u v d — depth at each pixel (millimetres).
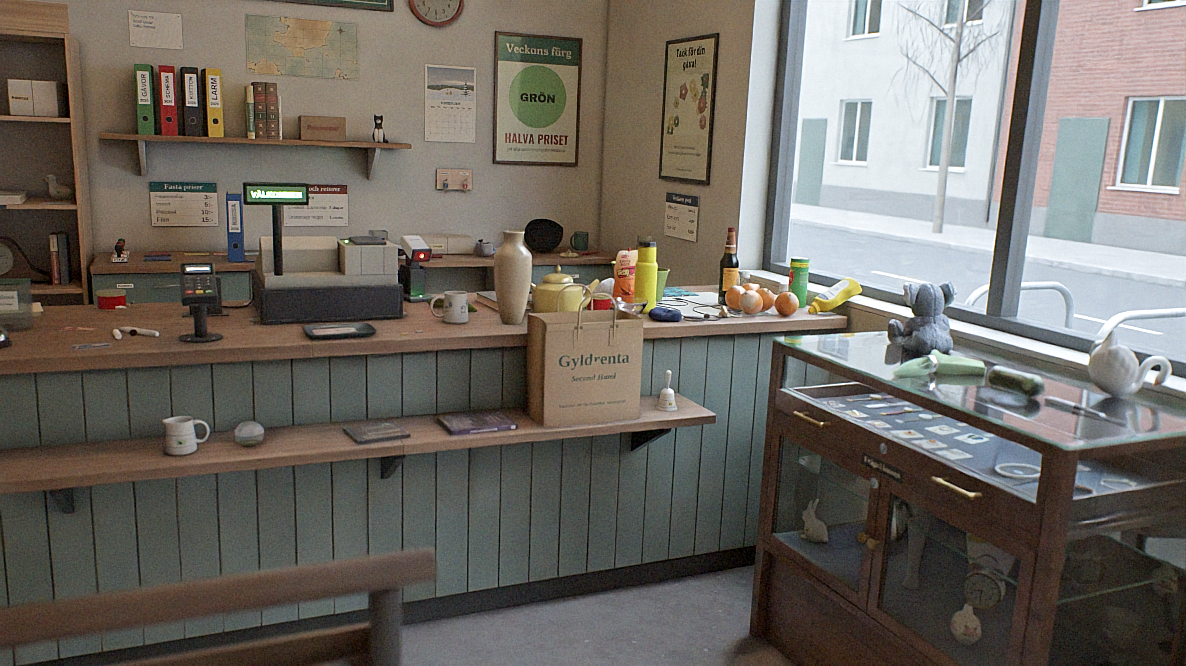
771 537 2744
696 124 4070
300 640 1353
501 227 4871
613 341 2639
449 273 4797
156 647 2565
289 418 2538
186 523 2485
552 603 3020
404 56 4499
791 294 3114
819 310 3196
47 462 2198
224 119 4240
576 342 2593
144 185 4165
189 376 2413
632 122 4661
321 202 4475
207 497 2493
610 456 2968
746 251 3849
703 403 3075
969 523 2037
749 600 3092
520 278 2774
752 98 3714
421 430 2541
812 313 3220
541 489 2893
